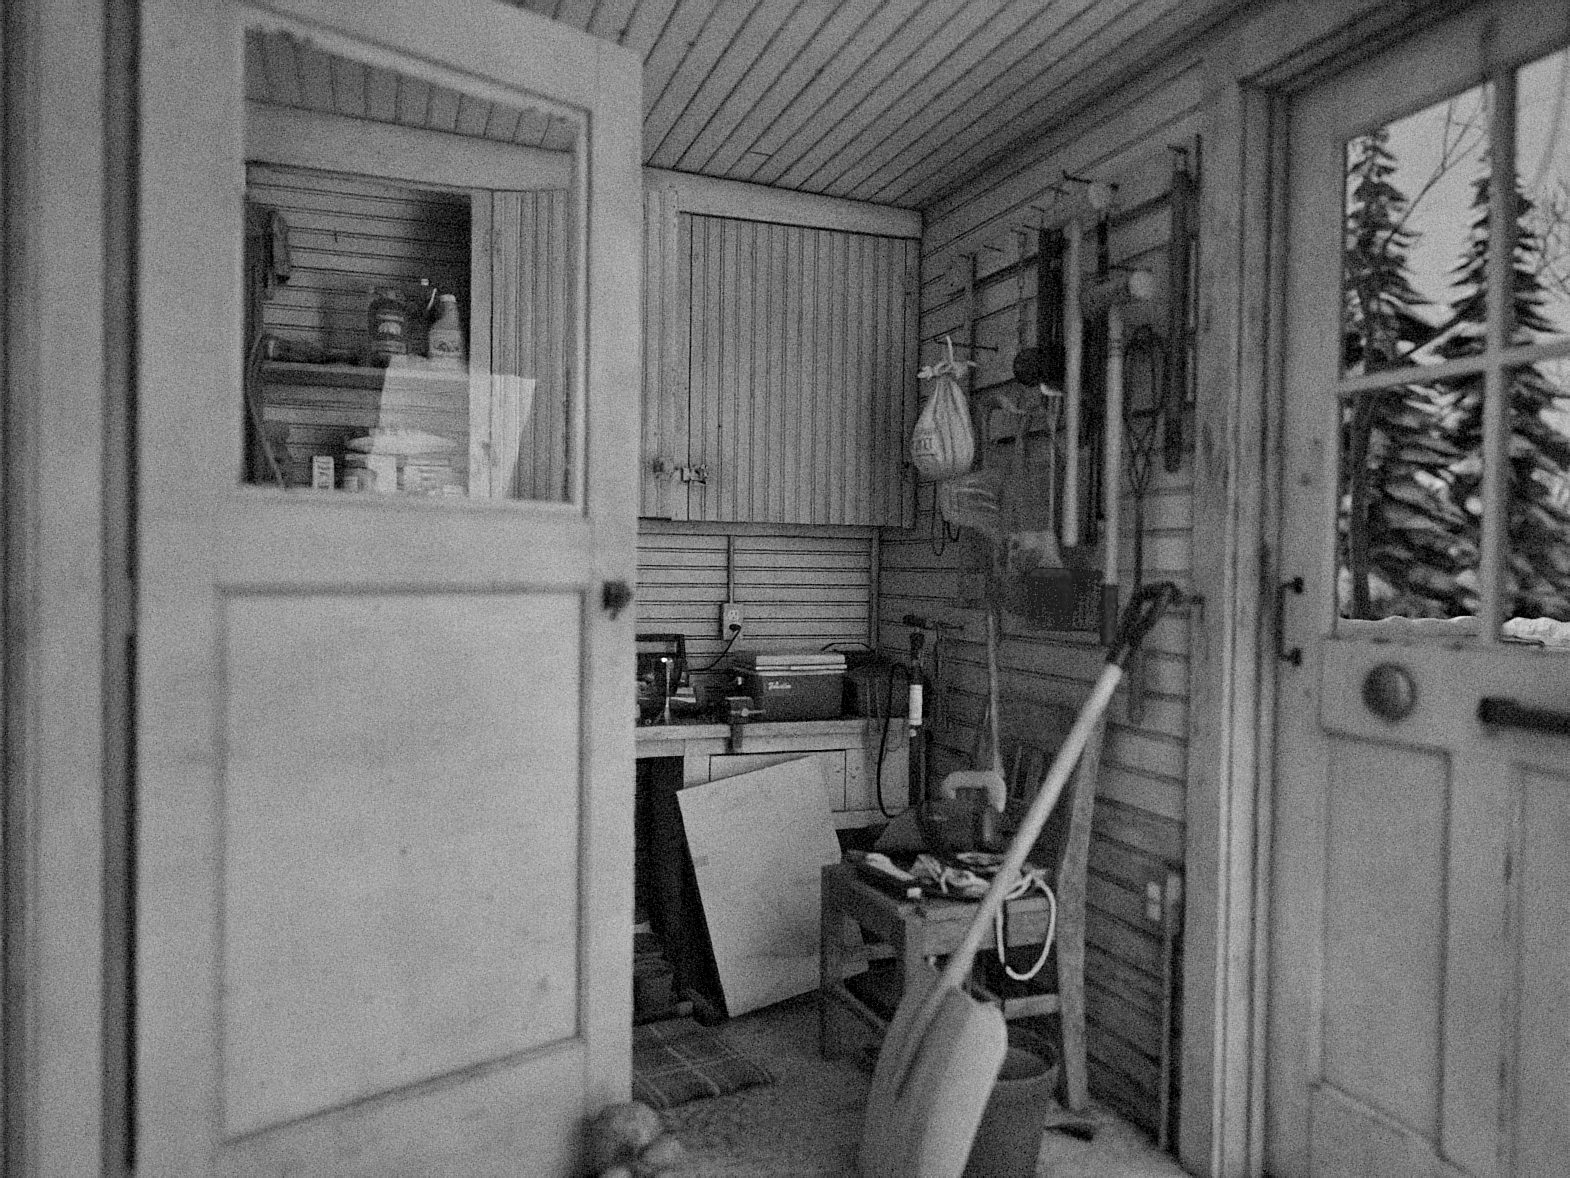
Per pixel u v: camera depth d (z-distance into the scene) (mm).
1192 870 2217
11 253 1547
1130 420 2439
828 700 3192
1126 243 2456
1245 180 2122
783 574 3561
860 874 2544
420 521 1875
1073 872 2449
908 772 3281
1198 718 2204
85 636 1598
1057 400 2665
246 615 1711
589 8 2250
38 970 1589
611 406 2114
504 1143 2005
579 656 2096
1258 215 2132
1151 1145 2326
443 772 1925
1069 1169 2228
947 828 2580
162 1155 1642
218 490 1670
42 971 1590
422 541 1878
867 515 3344
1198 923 2200
